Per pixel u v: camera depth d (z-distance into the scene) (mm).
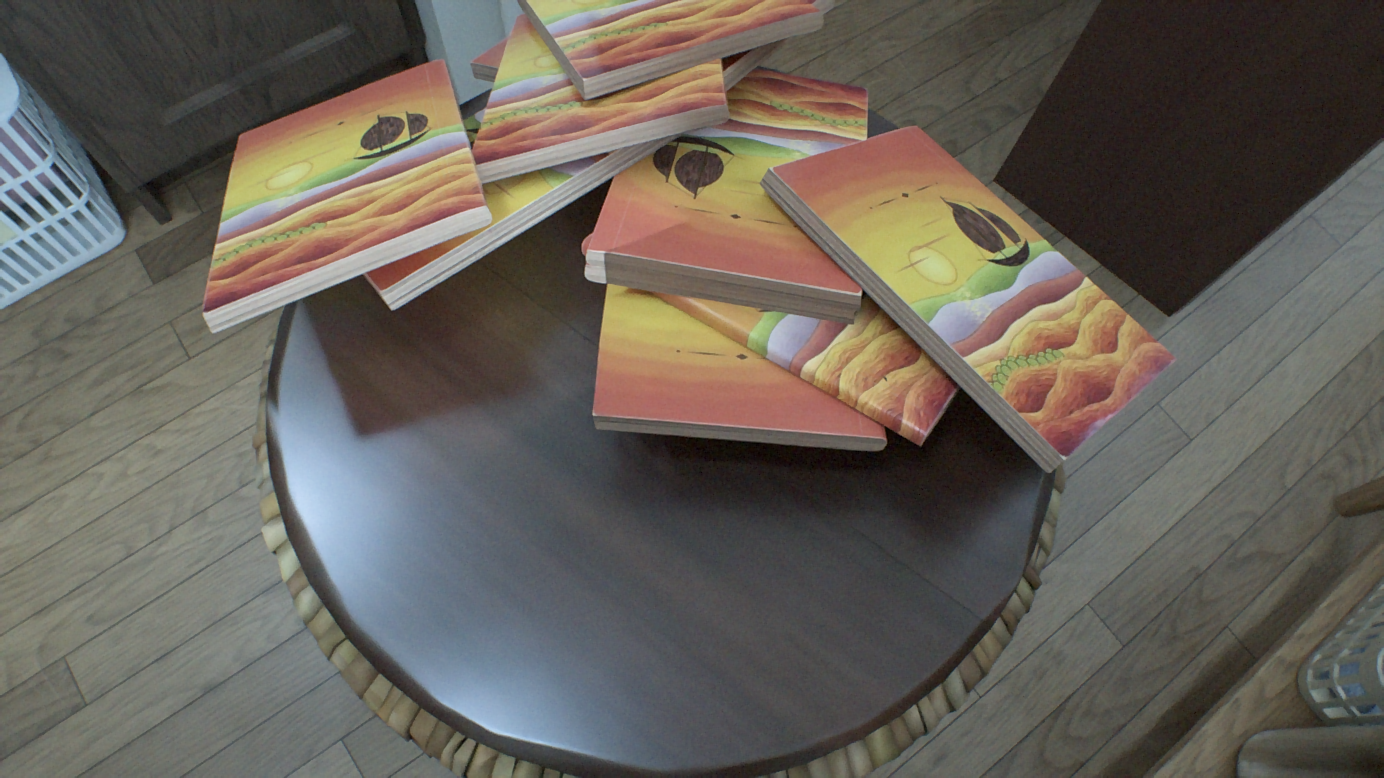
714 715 403
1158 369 421
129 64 785
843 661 415
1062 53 1188
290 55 888
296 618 847
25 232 885
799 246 415
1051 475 458
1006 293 417
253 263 380
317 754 802
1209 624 901
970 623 426
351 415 446
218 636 835
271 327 962
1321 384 1018
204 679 819
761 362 403
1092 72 883
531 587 419
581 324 474
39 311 951
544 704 400
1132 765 843
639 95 426
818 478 449
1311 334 1044
